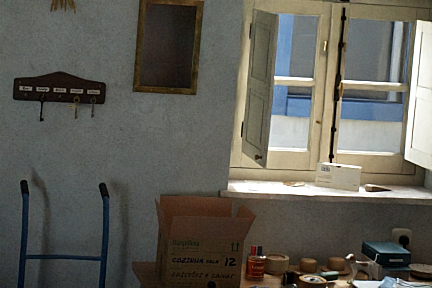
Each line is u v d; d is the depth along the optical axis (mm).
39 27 4713
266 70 4831
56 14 4722
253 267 4660
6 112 4713
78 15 4740
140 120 4820
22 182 4609
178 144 4858
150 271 4675
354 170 5080
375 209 5045
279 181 5171
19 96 4702
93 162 4795
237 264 4523
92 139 4788
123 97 4799
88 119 4778
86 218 4807
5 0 4680
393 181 5289
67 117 4761
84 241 4812
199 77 4854
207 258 4502
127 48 4788
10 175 4734
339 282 4728
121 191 4826
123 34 4780
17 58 4705
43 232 4777
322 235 5007
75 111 4736
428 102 5083
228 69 4875
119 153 4813
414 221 5083
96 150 4794
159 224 4662
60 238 4792
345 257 5035
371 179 5268
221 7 4850
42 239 4778
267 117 4769
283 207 4965
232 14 4861
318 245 5007
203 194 4894
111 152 4807
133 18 4783
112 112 4795
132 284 4864
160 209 4551
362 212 5034
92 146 4790
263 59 4879
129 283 4861
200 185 4889
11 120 4719
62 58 4740
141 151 4830
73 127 4769
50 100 4727
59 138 4761
